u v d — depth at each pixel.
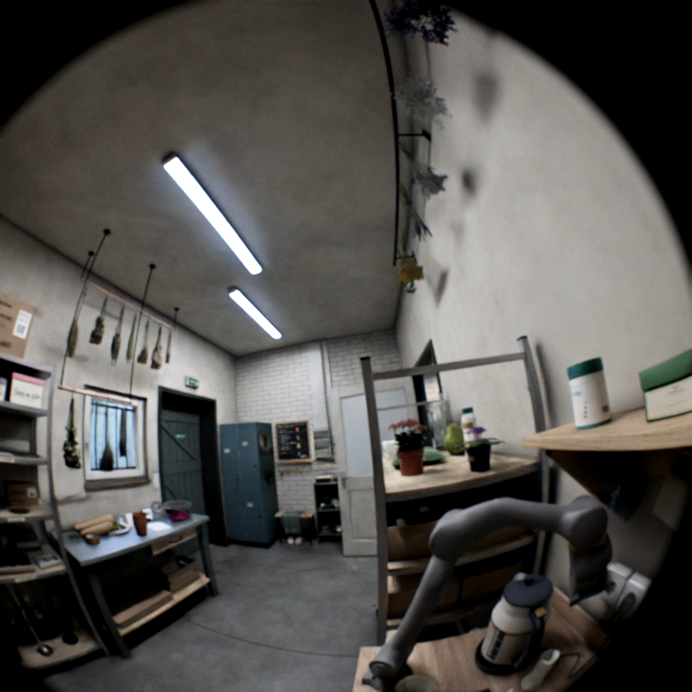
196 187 1.045
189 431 3.078
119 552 0.952
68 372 1.302
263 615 1.404
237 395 3.980
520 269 0.511
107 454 1.125
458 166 0.594
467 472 0.620
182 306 2.398
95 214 0.977
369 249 1.846
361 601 1.528
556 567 0.307
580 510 0.148
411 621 0.273
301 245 1.771
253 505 2.974
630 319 0.150
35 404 0.763
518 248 0.484
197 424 3.272
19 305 0.646
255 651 0.955
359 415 2.774
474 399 1.065
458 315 1.114
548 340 0.458
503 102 0.172
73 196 0.744
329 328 3.378
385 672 0.230
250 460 3.108
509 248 0.530
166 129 0.640
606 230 0.139
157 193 1.039
